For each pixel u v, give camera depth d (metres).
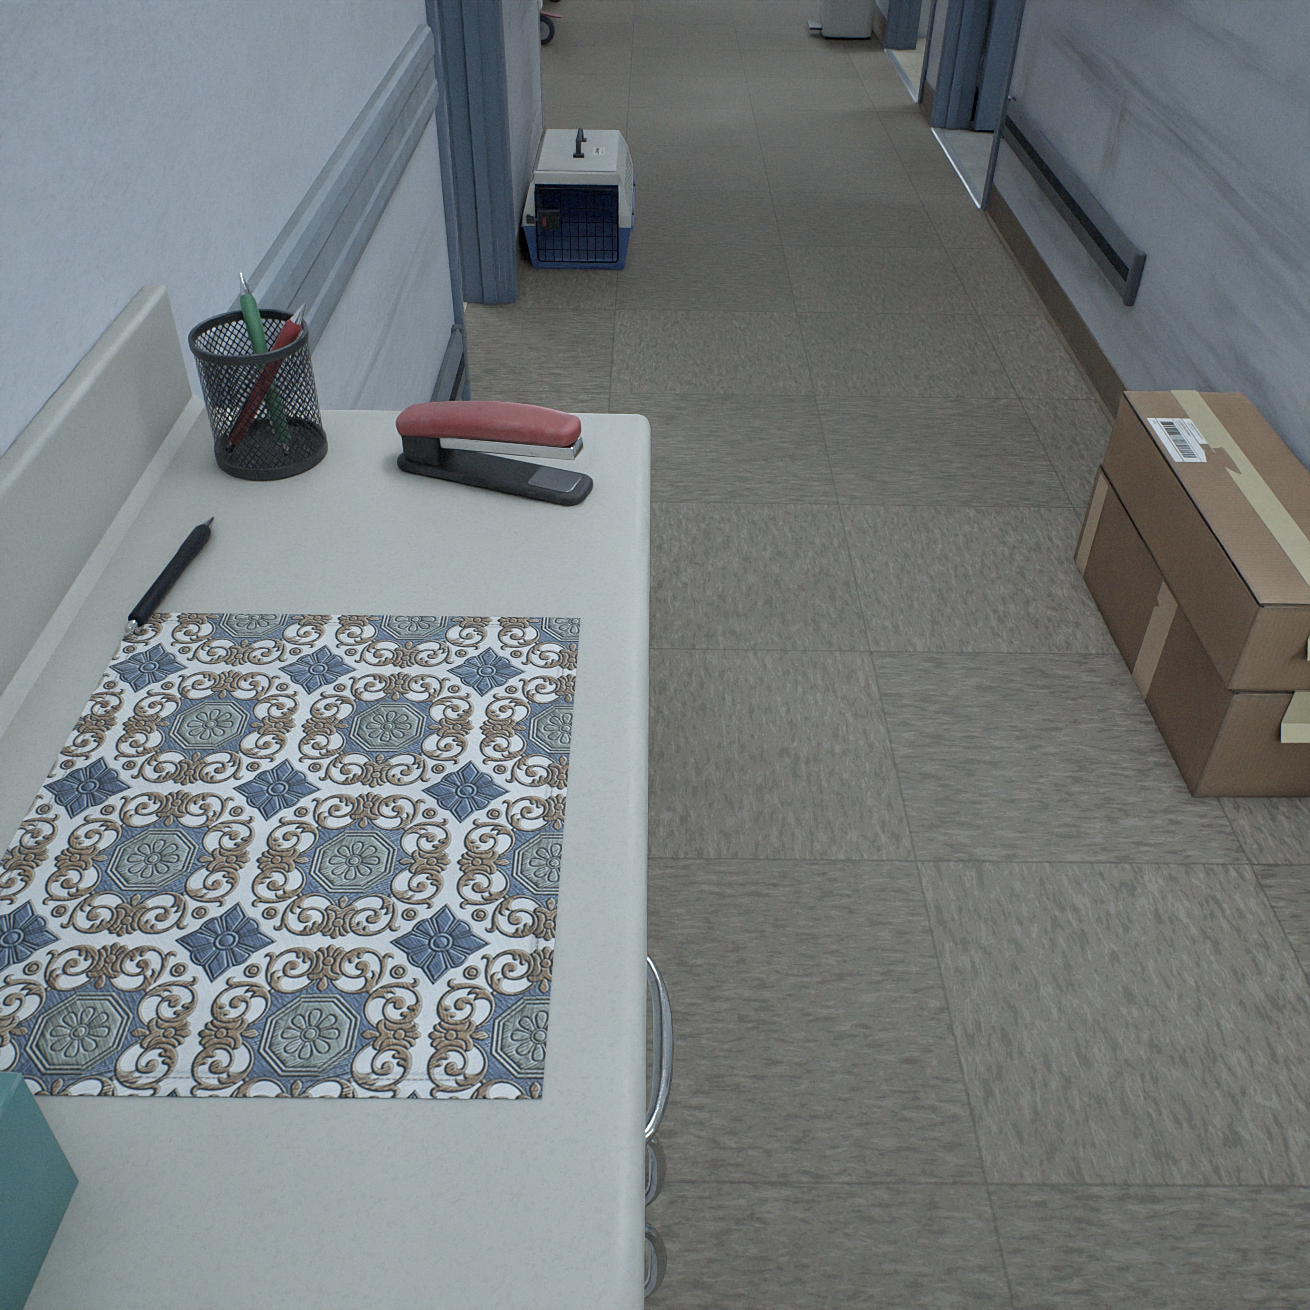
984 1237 1.394
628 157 3.798
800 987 1.655
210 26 1.067
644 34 5.953
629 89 5.171
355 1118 0.507
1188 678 1.961
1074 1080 1.552
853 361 3.163
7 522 0.701
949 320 3.373
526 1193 0.483
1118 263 2.853
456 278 2.370
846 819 1.899
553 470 0.900
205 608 0.778
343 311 1.544
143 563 0.815
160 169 0.962
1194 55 2.518
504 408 0.870
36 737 0.683
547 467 0.906
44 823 0.631
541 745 0.683
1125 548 2.211
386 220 1.790
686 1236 1.390
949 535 2.531
